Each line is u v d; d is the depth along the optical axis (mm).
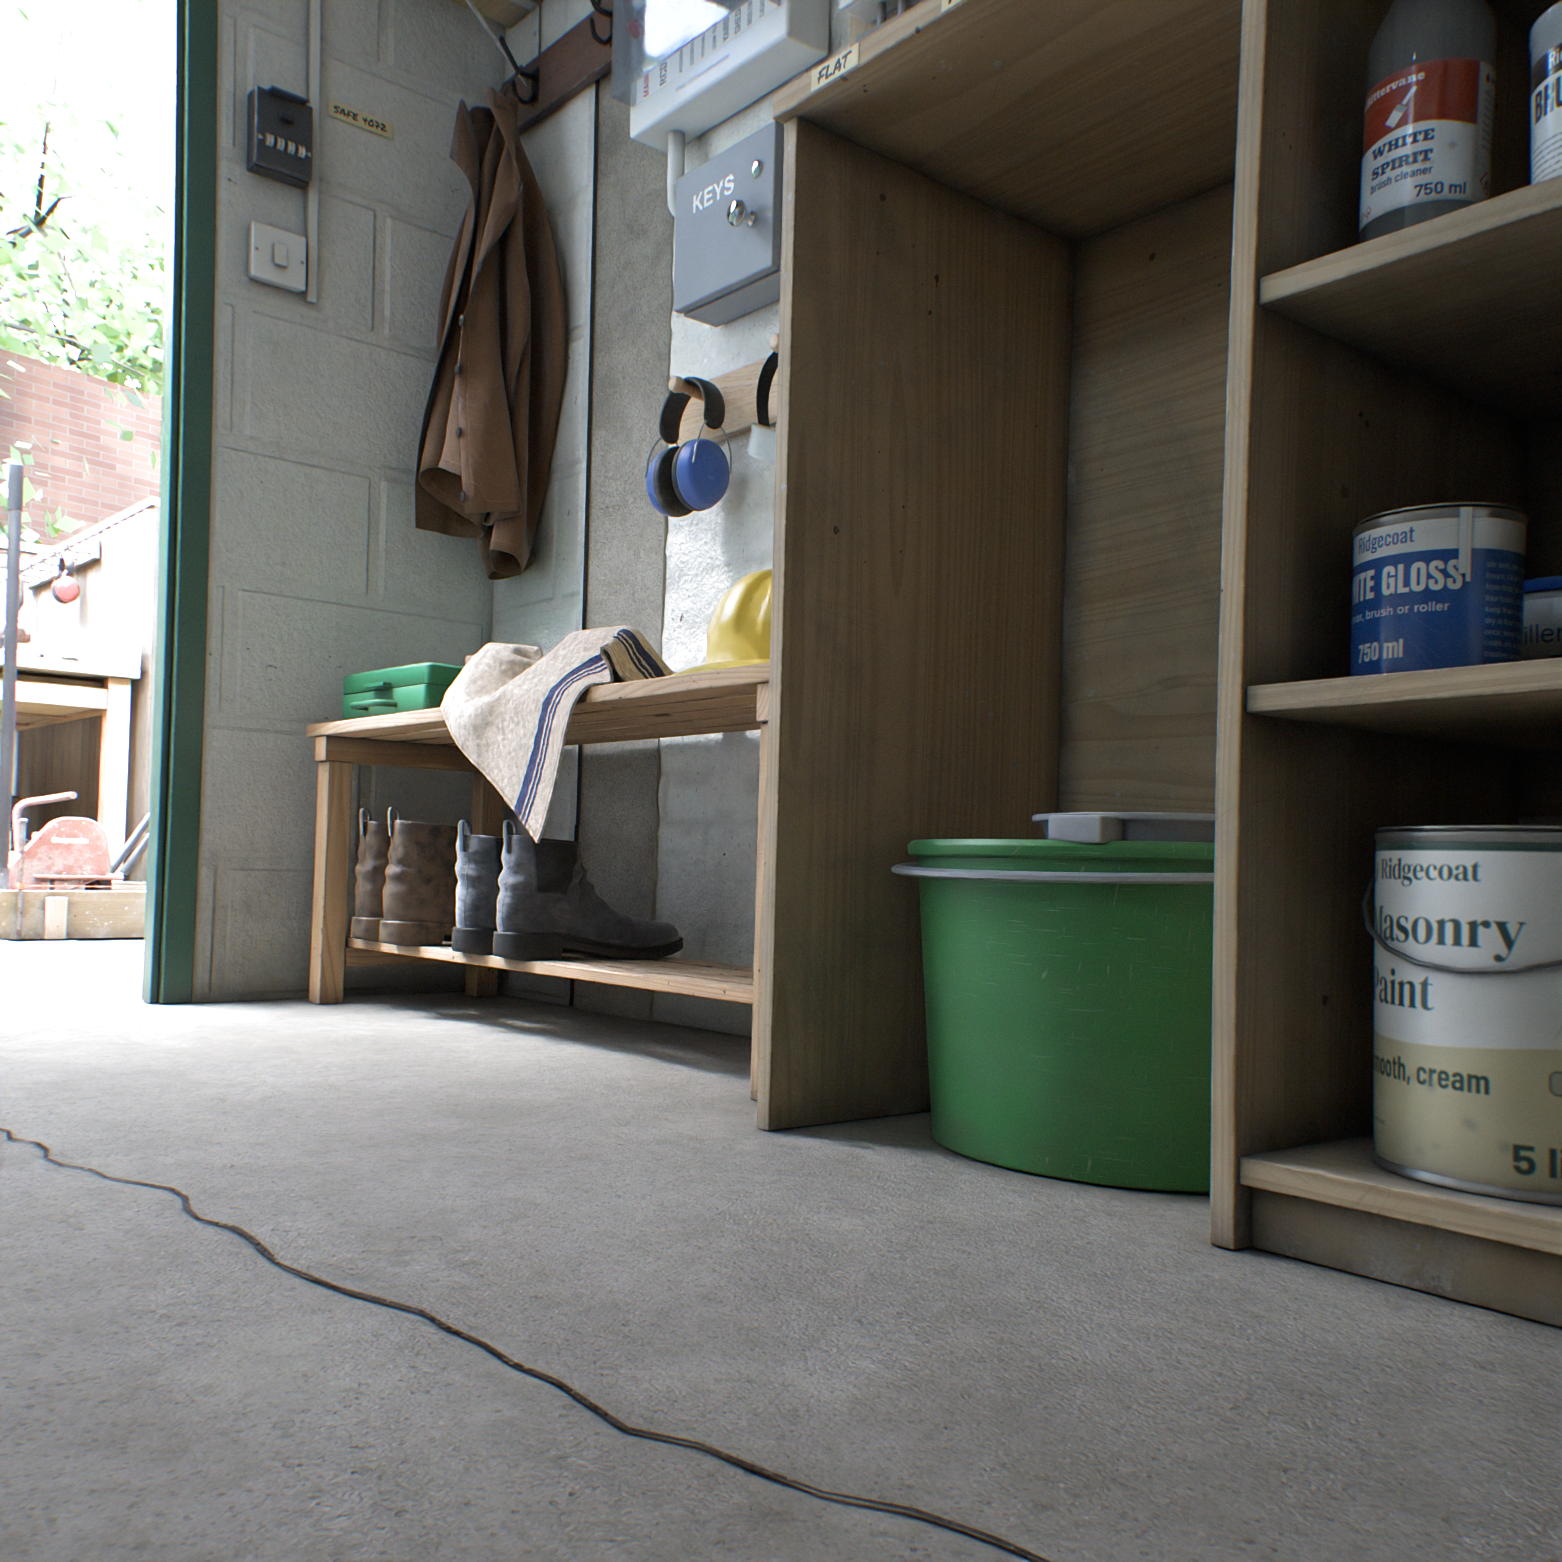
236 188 2343
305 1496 557
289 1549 516
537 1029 2034
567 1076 1606
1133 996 1108
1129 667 1503
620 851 2281
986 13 1175
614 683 1786
